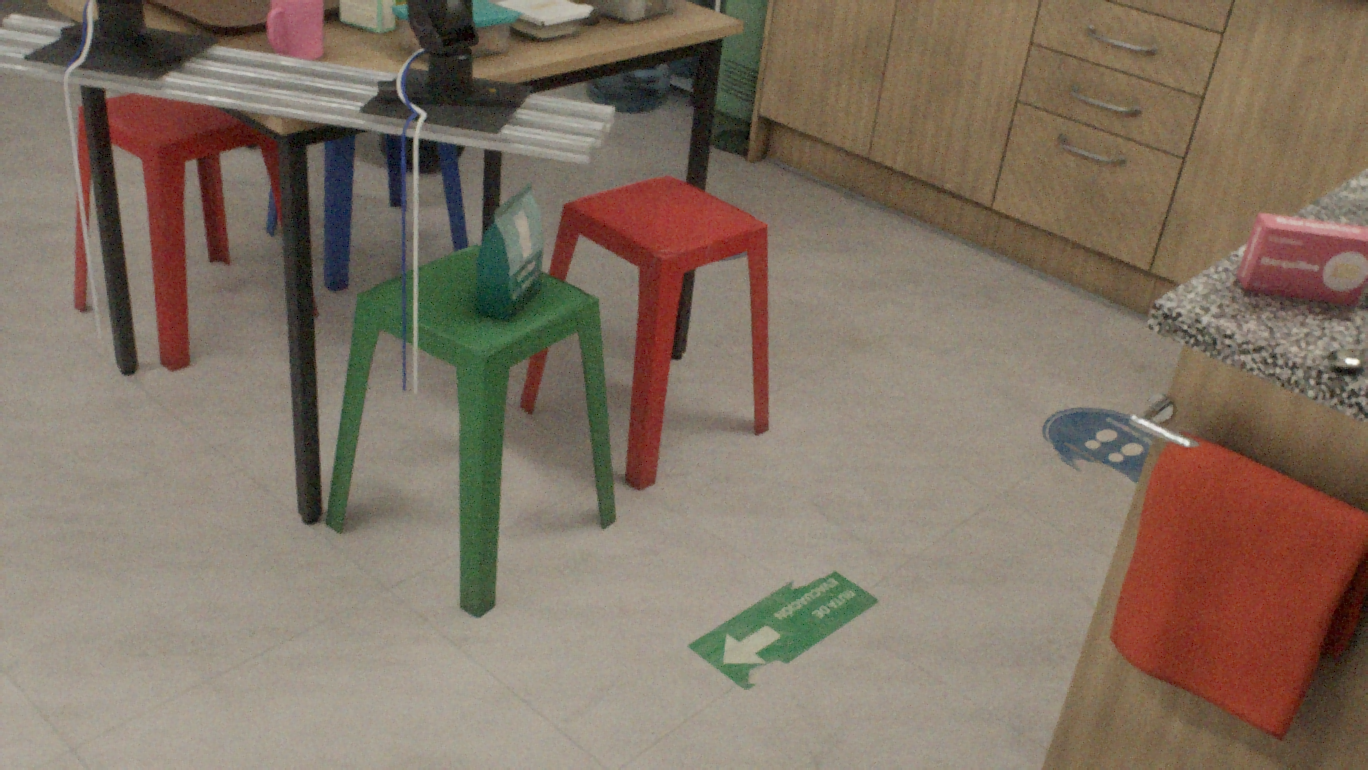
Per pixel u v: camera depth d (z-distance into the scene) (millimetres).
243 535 2252
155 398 2574
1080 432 2821
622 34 2396
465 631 2108
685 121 4191
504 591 2199
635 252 2350
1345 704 1286
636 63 2419
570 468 2517
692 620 2185
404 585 2186
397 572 2212
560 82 2297
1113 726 1482
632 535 2362
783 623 2202
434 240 3287
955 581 2344
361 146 3749
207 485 2359
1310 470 1236
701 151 2655
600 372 2218
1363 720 1279
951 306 3269
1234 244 3034
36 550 2167
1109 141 3160
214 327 2824
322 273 3080
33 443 2412
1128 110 3072
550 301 2120
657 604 2210
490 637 2102
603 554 2308
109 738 1851
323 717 1924
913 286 3343
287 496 2356
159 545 2208
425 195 3510
